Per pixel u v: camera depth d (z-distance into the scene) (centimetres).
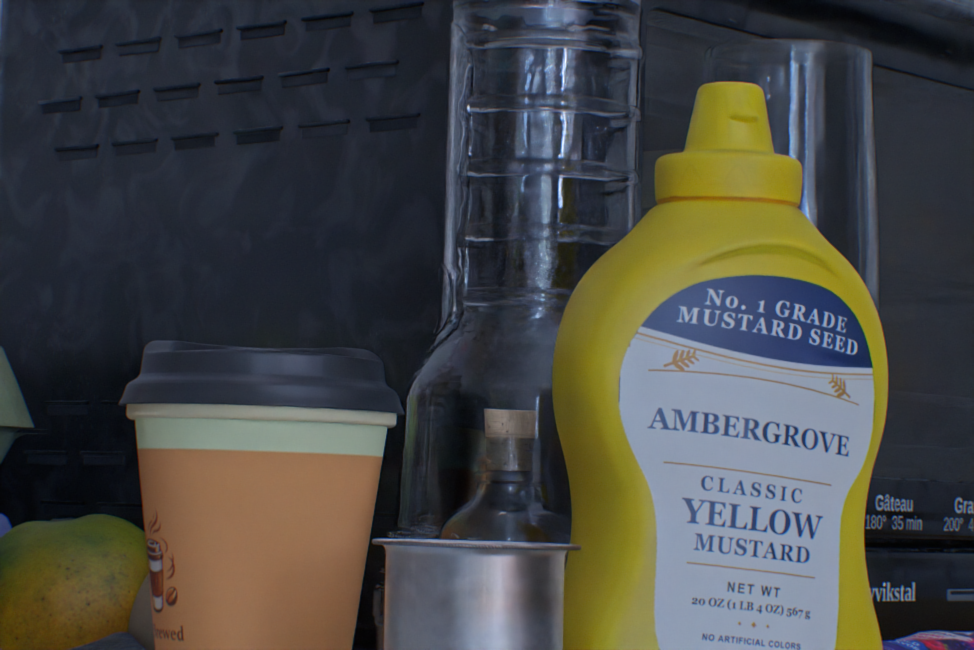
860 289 74.3
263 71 108.1
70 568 97.7
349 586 76.5
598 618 71.3
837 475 73.5
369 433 76.4
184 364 75.3
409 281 102.1
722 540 71.8
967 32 117.1
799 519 72.7
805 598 72.7
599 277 72.9
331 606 75.9
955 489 115.7
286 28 107.4
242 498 74.6
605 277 72.6
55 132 116.4
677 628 71.3
